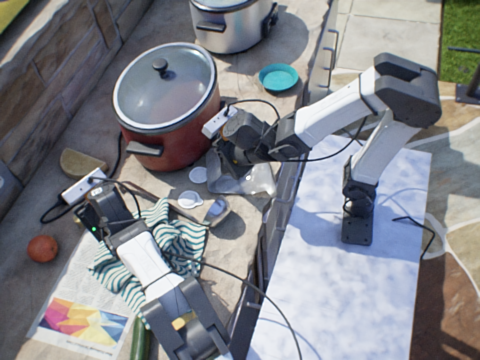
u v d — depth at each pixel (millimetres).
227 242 1063
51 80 1231
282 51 1463
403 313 927
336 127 833
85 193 913
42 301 1005
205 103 1086
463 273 1946
